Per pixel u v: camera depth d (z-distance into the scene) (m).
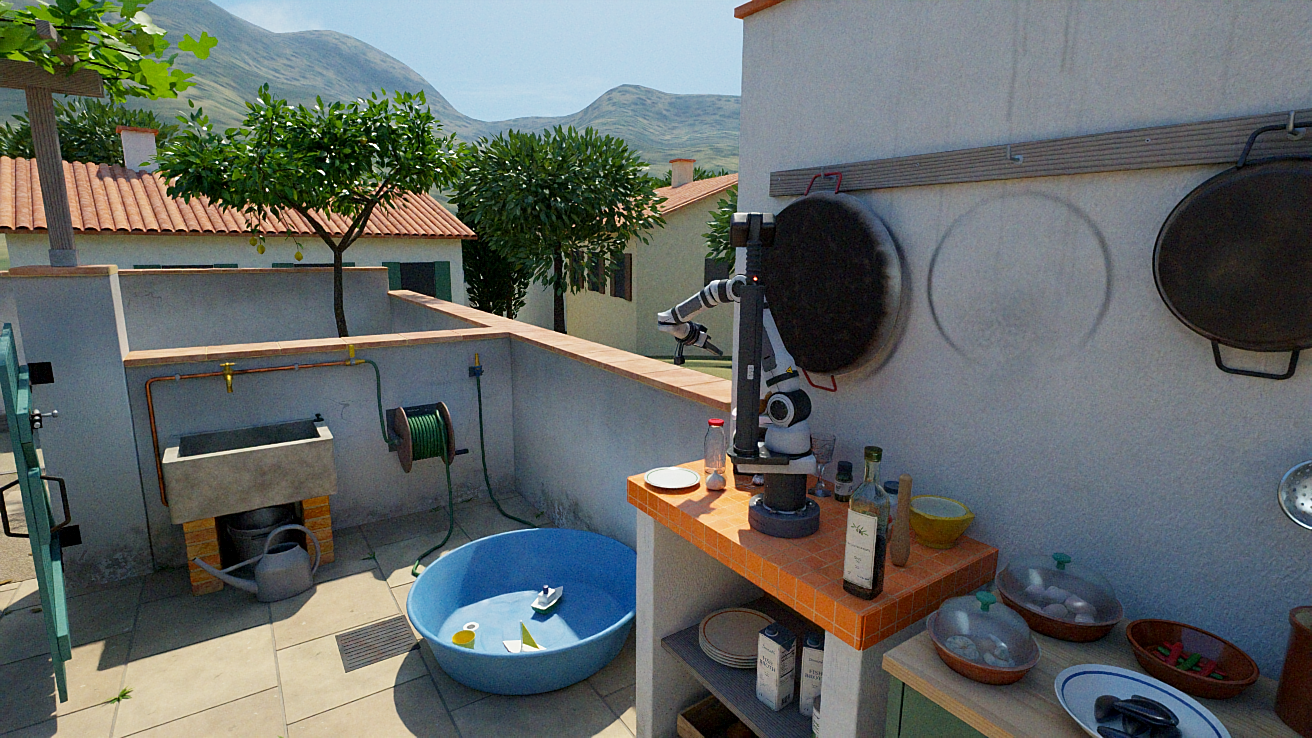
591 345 3.257
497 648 2.364
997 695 0.966
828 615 1.217
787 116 1.804
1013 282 1.332
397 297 6.045
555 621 2.537
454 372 3.597
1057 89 1.228
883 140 1.555
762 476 1.760
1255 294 0.964
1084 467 1.253
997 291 1.361
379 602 2.696
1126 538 1.205
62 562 2.473
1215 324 1.010
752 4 1.841
